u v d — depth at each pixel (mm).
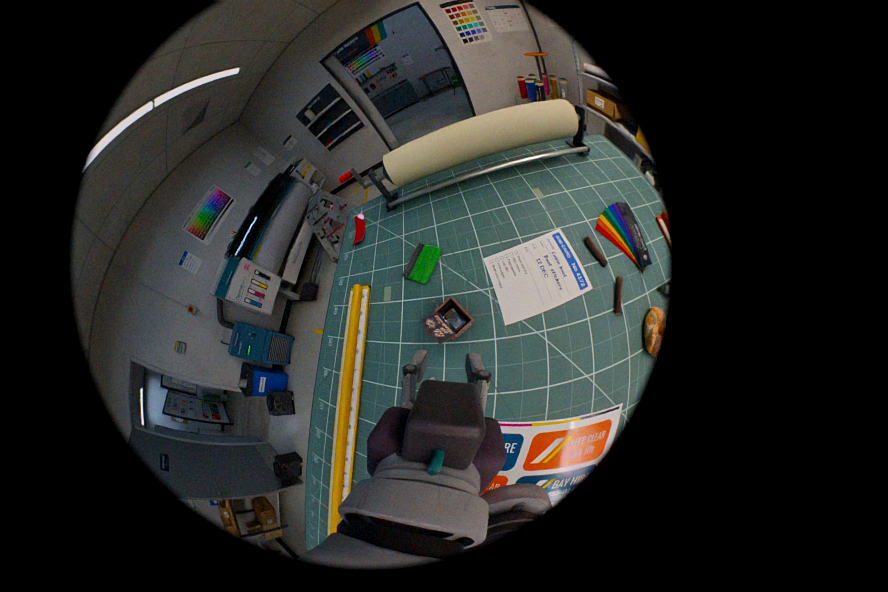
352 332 396
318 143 2475
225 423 1945
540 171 273
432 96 3775
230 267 1400
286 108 1832
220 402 2685
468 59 937
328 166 2919
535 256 235
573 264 172
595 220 145
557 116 142
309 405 1363
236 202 1914
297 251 2053
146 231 785
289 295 2040
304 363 1704
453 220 399
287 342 1900
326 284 2129
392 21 1777
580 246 167
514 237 279
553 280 195
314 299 2057
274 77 1313
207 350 1249
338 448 243
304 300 2108
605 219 121
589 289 134
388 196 555
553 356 146
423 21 1601
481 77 1104
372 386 321
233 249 1594
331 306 527
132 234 610
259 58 800
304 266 2762
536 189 272
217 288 1241
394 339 351
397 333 355
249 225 1779
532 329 193
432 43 2324
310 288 1908
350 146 2523
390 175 435
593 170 147
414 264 404
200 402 2097
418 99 4033
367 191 2658
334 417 323
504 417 149
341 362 390
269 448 1206
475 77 1139
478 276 302
